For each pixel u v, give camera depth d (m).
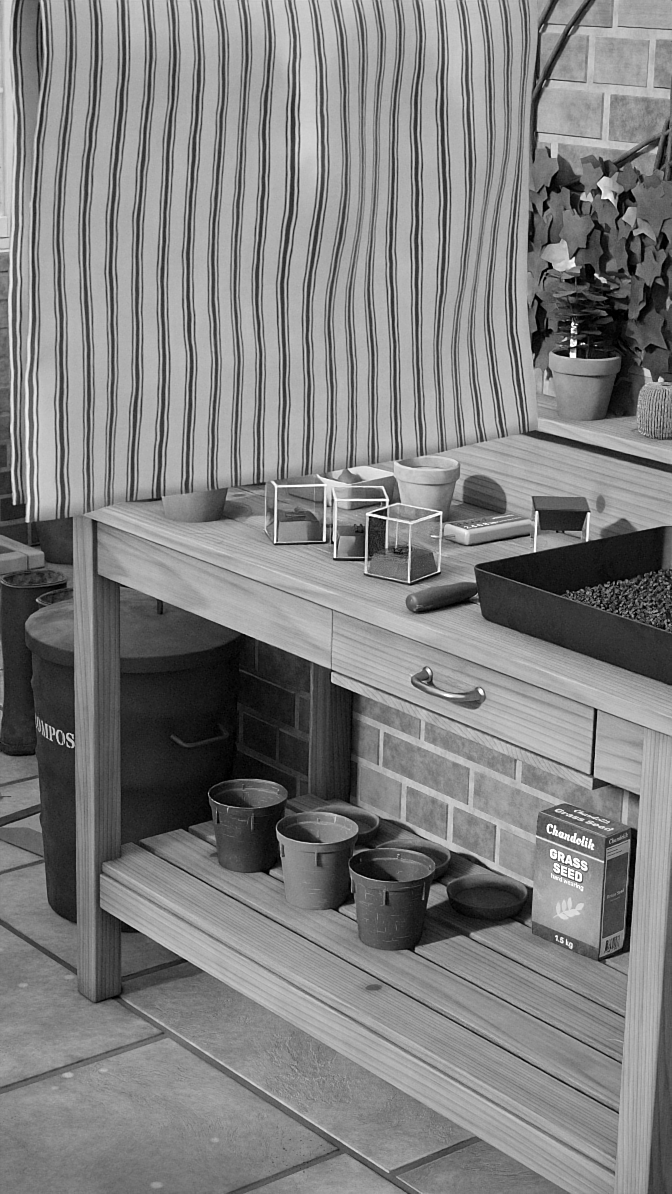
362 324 1.635
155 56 1.465
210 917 3.457
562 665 2.719
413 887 3.318
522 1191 3.188
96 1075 3.484
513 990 3.239
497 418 1.739
